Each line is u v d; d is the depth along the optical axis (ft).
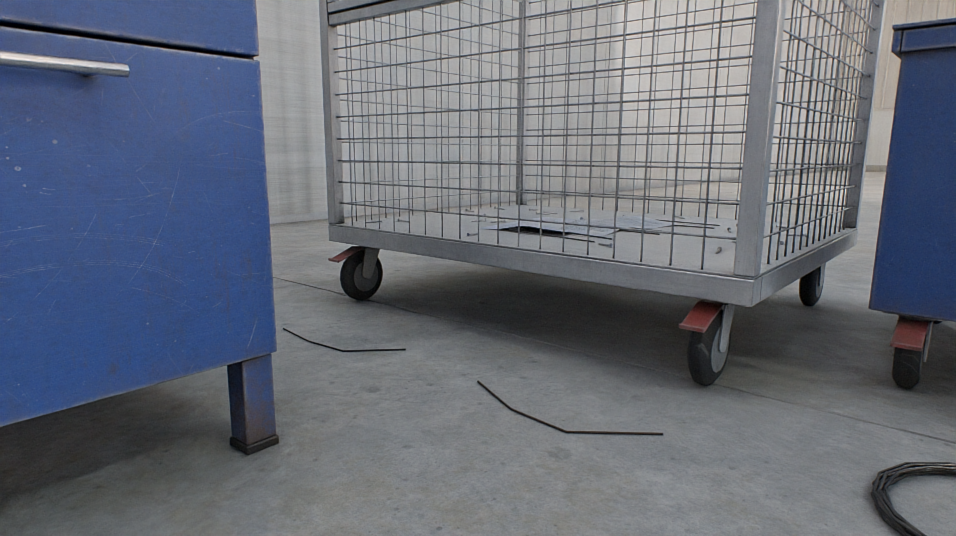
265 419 2.492
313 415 2.822
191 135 2.077
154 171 2.002
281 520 2.023
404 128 12.220
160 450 2.494
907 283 3.072
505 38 14.258
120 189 1.932
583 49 16.843
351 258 4.857
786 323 4.389
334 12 4.585
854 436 2.648
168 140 2.023
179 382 3.221
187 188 2.088
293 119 10.311
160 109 1.993
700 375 3.079
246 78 2.200
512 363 3.526
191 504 2.115
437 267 6.445
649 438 2.611
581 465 2.383
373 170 11.749
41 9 1.727
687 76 22.330
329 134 4.780
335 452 2.477
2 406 1.771
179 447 2.518
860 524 2.024
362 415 2.824
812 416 2.844
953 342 3.976
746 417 2.826
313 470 2.338
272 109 9.998
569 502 2.132
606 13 17.524
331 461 2.406
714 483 2.262
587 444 2.554
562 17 15.897
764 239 4.137
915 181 2.995
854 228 4.758
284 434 2.633
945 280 2.973
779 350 3.788
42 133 1.762
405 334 4.076
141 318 2.027
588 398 3.030
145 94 1.954
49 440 2.582
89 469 2.348
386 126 11.861
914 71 2.941
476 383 3.218
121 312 1.978
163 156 2.017
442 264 6.619
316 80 10.557
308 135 10.568
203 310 2.183
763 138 2.761
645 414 2.850
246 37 2.182
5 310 1.747
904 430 2.720
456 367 3.456
